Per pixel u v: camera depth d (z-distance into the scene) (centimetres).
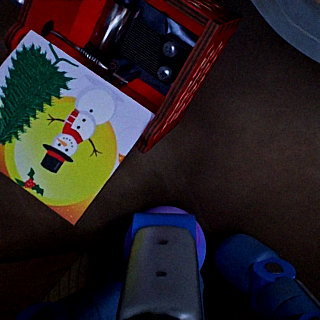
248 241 18.5
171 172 20.6
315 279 19.9
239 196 19.8
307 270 19.9
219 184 20.0
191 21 17.5
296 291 15.8
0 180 24.5
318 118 17.5
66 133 15.8
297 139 18.1
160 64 17.4
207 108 18.9
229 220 20.4
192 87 16.7
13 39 16.1
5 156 15.7
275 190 19.1
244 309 21.8
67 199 15.4
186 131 19.6
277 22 12.7
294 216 19.3
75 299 15.2
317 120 17.5
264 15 12.7
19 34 16.2
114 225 22.8
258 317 21.7
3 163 15.6
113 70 17.3
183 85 14.9
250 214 19.9
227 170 19.6
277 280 16.4
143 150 16.3
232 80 18.2
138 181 21.4
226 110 18.7
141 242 11.3
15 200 24.6
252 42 17.4
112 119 16.0
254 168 19.1
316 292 20.1
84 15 19.0
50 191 15.4
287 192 19.0
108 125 15.9
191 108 19.2
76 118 15.9
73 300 15.2
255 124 18.5
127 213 22.3
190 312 8.7
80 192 15.5
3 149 15.7
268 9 12.6
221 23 14.3
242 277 17.6
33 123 15.9
